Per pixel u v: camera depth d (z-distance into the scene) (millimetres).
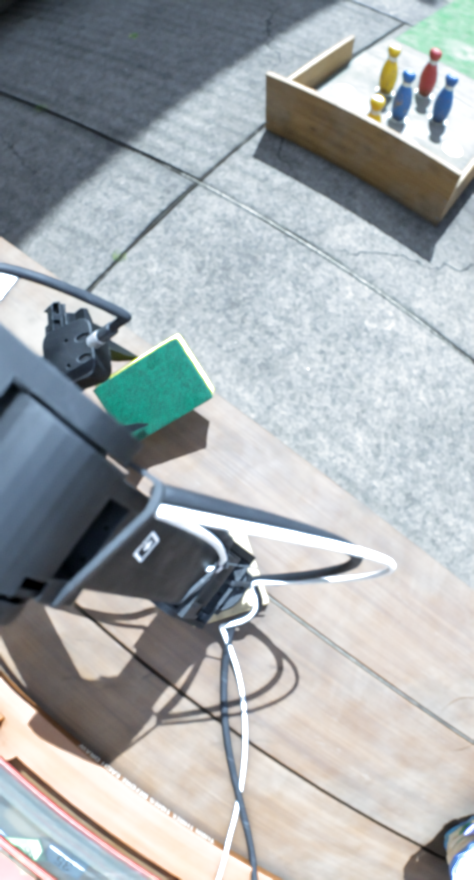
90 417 168
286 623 538
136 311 1432
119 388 520
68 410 166
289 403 1360
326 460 1326
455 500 1289
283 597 544
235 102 1611
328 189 1503
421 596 538
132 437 182
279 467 574
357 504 562
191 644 537
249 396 1367
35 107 1670
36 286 636
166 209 1518
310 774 500
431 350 1378
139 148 1572
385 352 1382
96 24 1793
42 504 164
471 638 524
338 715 514
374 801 488
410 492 1300
